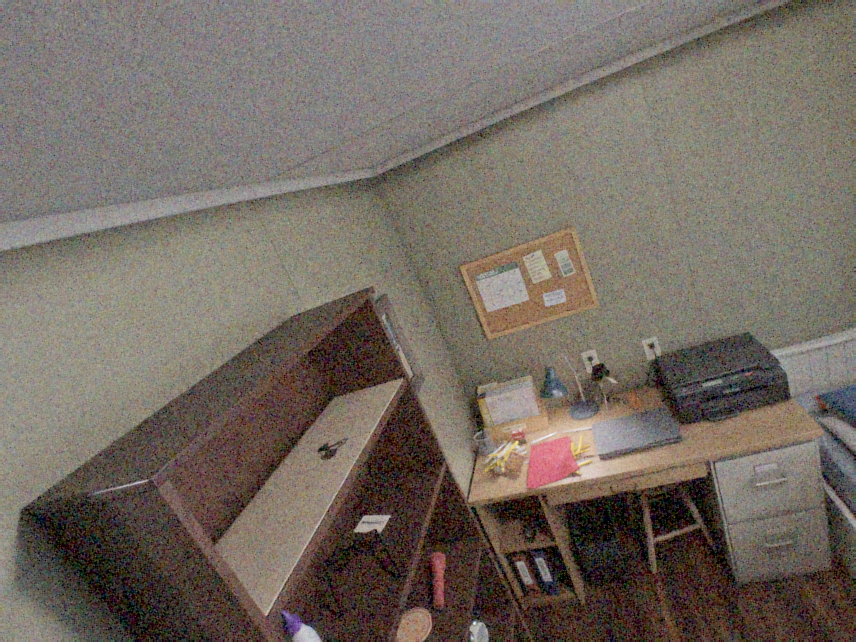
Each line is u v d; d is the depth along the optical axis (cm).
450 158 203.3
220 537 80.2
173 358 84.4
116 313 76.2
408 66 75.9
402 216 217.3
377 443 128.9
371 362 119.4
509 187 203.1
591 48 129.1
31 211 63.8
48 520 55.8
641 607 197.1
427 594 122.6
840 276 189.0
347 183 182.6
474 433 238.4
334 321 92.1
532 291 217.6
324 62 58.4
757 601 178.7
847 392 163.8
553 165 196.2
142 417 75.2
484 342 233.0
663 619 188.2
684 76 174.3
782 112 171.9
